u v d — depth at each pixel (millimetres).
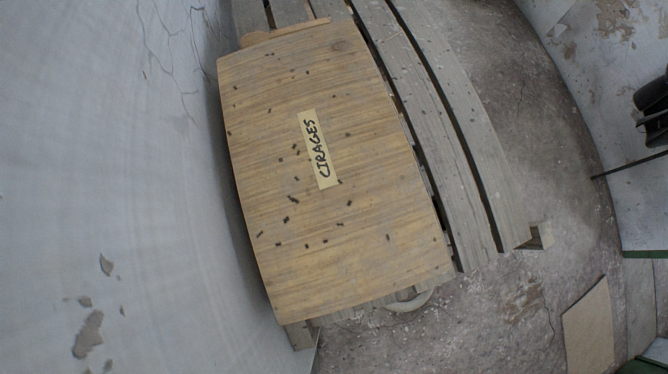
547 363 841
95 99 93
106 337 66
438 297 910
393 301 324
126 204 108
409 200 246
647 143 632
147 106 147
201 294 155
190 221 175
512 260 933
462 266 332
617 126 842
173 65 197
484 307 901
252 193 246
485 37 1129
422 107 371
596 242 944
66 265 60
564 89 1091
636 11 513
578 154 1023
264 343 222
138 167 126
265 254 236
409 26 400
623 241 919
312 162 251
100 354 59
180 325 119
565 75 1075
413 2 413
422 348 873
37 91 55
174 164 173
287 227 241
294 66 271
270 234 239
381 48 390
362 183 249
